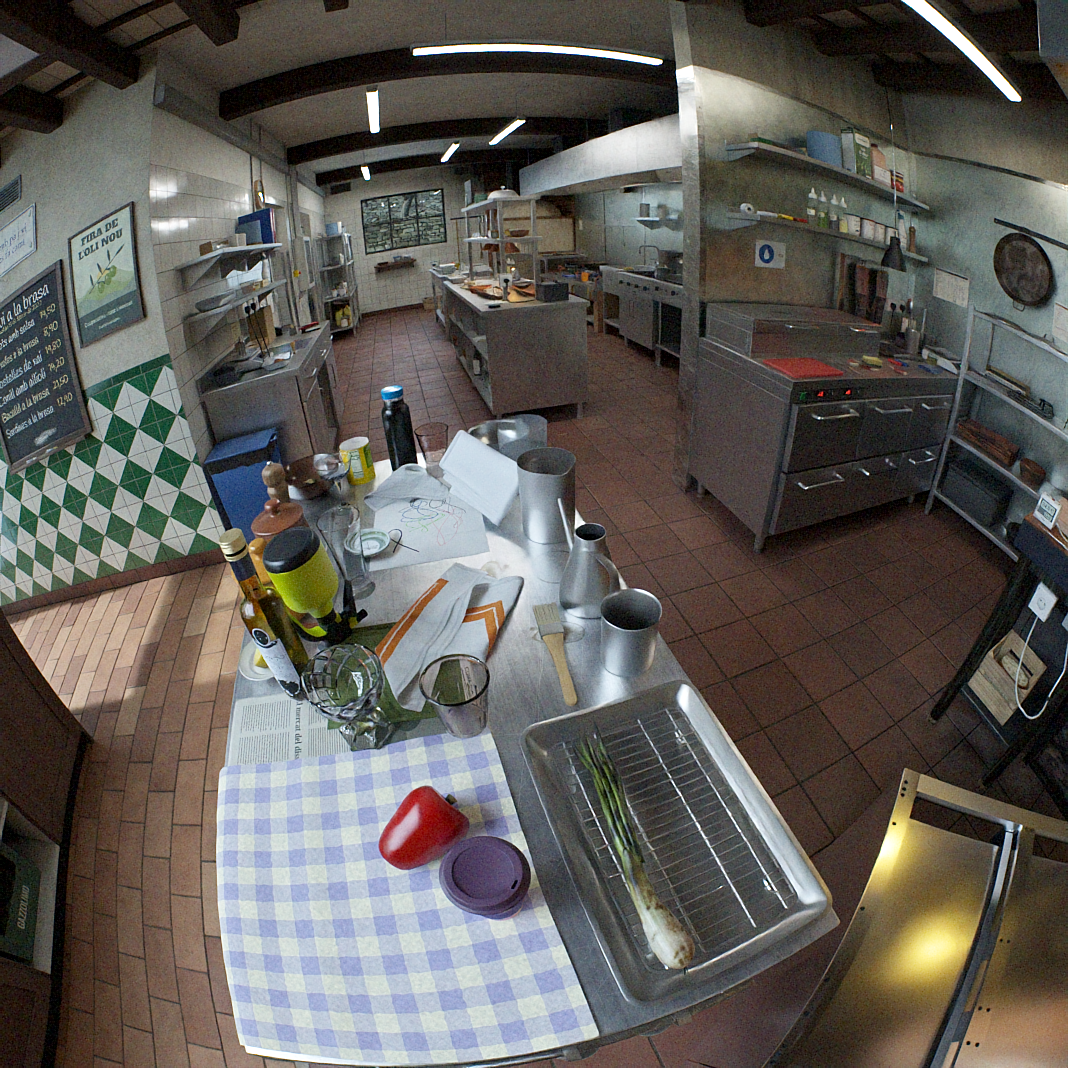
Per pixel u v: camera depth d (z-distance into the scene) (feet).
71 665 5.649
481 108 13.601
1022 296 5.150
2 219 2.790
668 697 2.191
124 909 2.648
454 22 5.814
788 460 6.480
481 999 1.117
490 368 11.058
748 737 5.025
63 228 3.787
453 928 1.361
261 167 10.268
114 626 6.574
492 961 1.252
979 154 4.515
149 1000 1.782
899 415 6.753
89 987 1.483
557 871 1.572
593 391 14.166
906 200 6.246
